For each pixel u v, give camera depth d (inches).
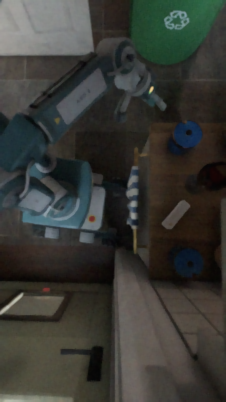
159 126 36.82
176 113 73.59
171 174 36.22
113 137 73.53
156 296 28.80
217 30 75.25
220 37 75.05
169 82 74.39
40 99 17.00
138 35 68.39
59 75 75.47
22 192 18.64
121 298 26.05
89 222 53.58
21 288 63.81
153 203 35.96
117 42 18.40
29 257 71.23
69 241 71.50
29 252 71.34
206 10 55.48
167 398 11.35
